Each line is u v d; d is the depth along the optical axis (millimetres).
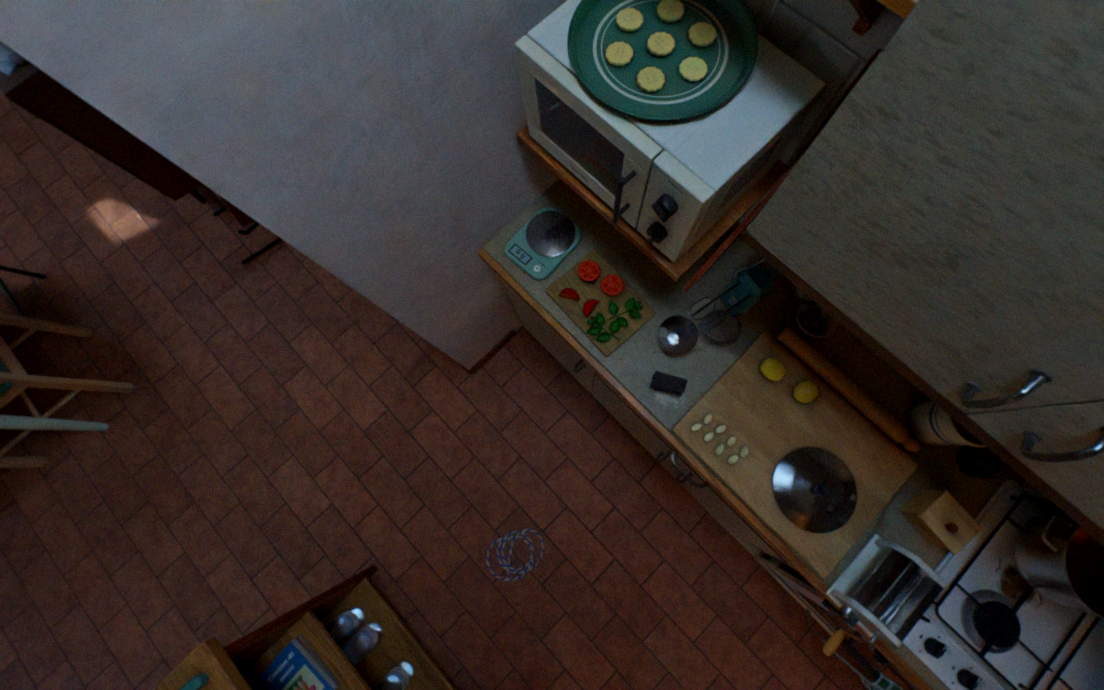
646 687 1850
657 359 1251
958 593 1094
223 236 2371
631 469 2050
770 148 808
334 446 2106
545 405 2126
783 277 1297
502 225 1340
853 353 1241
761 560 1781
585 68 787
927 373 680
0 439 2151
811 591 1392
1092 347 468
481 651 1895
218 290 2301
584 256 1327
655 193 815
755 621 1896
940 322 593
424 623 1924
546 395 2137
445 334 1609
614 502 2018
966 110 401
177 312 2279
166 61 505
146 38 479
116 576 1998
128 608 1966
